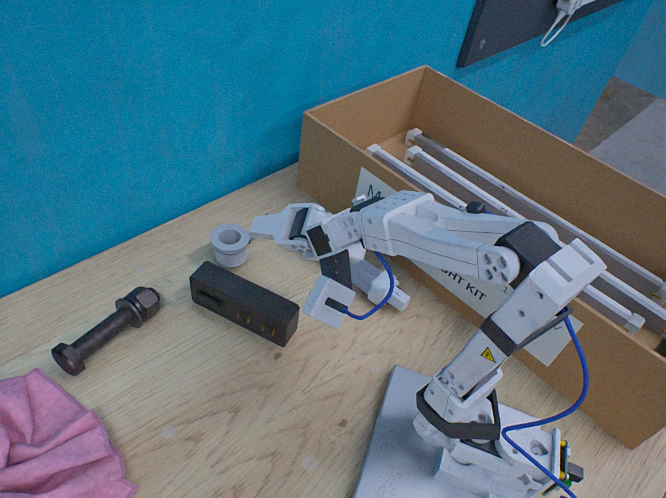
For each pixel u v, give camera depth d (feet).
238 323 1.795
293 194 2.339
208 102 1.934
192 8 1.654
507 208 2.337
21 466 1.296
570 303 1.587
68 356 1.503
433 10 2.641
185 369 1.655
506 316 0.987
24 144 1.525
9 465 1.363
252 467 1.469
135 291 1.722
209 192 2.239
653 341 1.997
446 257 1.056
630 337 1.495
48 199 1.692
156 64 1.681
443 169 2.479
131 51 1.592
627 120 9.042
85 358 1.562
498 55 3.528
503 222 1.084
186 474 1.431
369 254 2.137
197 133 1.987
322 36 2.165
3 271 1.732
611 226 2.250
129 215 1.987
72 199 1.758
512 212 2.322
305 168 2.278
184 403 1.574
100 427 1.430
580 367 1.673
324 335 1.822
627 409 1.614
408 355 1.812
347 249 1.519
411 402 1.621
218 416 1.561
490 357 1.069
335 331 1.841
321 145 2.122
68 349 1.510
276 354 1.740
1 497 1.226
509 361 1.855
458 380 1.190
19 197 1.614
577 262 0.927
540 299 0.905
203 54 1.790
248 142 2.228
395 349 1.822
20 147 1.521
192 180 2.120
